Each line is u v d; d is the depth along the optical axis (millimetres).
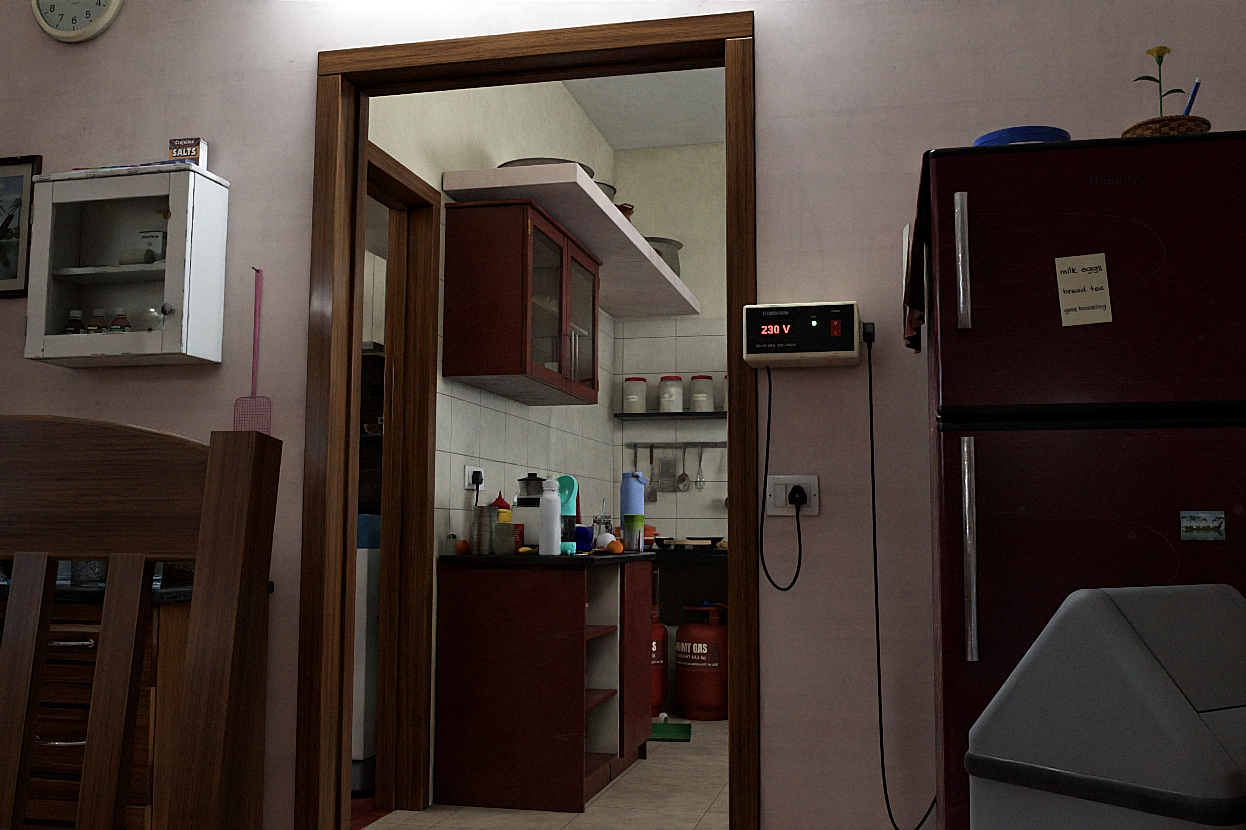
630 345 6721
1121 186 1893
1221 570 1802
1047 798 1491
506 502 4666
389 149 3838
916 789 2498
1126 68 2553
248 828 2745
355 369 2994
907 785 2503
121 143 3106
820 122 2692
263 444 799
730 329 2680
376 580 4288
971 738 1599
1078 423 1871
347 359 2979
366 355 7078
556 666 4018
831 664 2564
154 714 2416
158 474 808
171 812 744
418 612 4030
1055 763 1484
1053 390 1885
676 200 6756
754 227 2693
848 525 2586
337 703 2886
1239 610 1599
